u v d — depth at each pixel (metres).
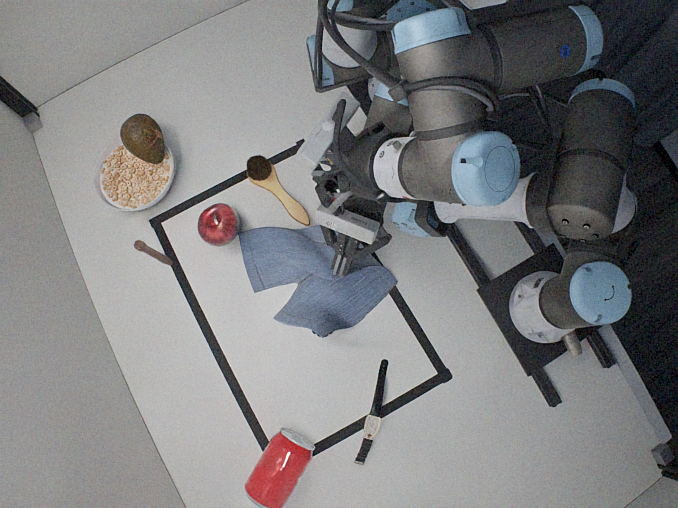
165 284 0.804
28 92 0.845
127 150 0.818
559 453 0.733
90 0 0.744
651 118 1.725
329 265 0.742
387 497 0.720
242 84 0.899
